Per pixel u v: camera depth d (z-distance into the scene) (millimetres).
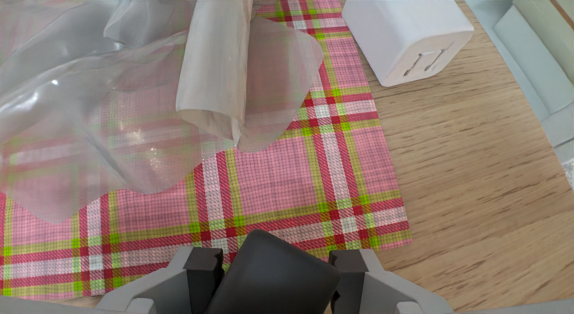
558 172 160
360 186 148
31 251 127
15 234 129
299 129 155
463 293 136
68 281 125
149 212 138
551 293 138
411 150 158
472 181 155
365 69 172
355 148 154
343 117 158
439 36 131
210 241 136
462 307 134
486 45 186
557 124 276
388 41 142
